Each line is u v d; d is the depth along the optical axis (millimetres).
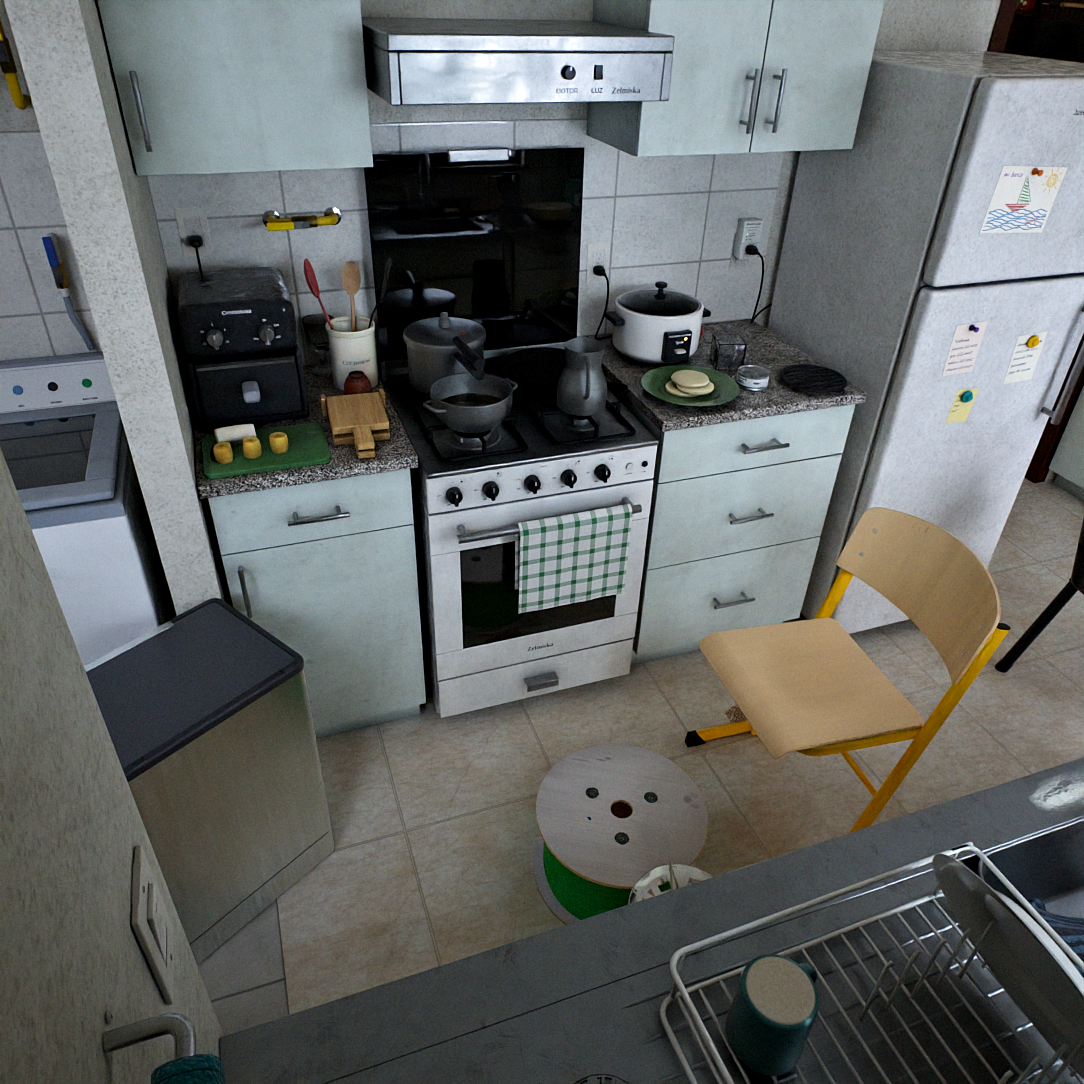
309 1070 856
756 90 1962
